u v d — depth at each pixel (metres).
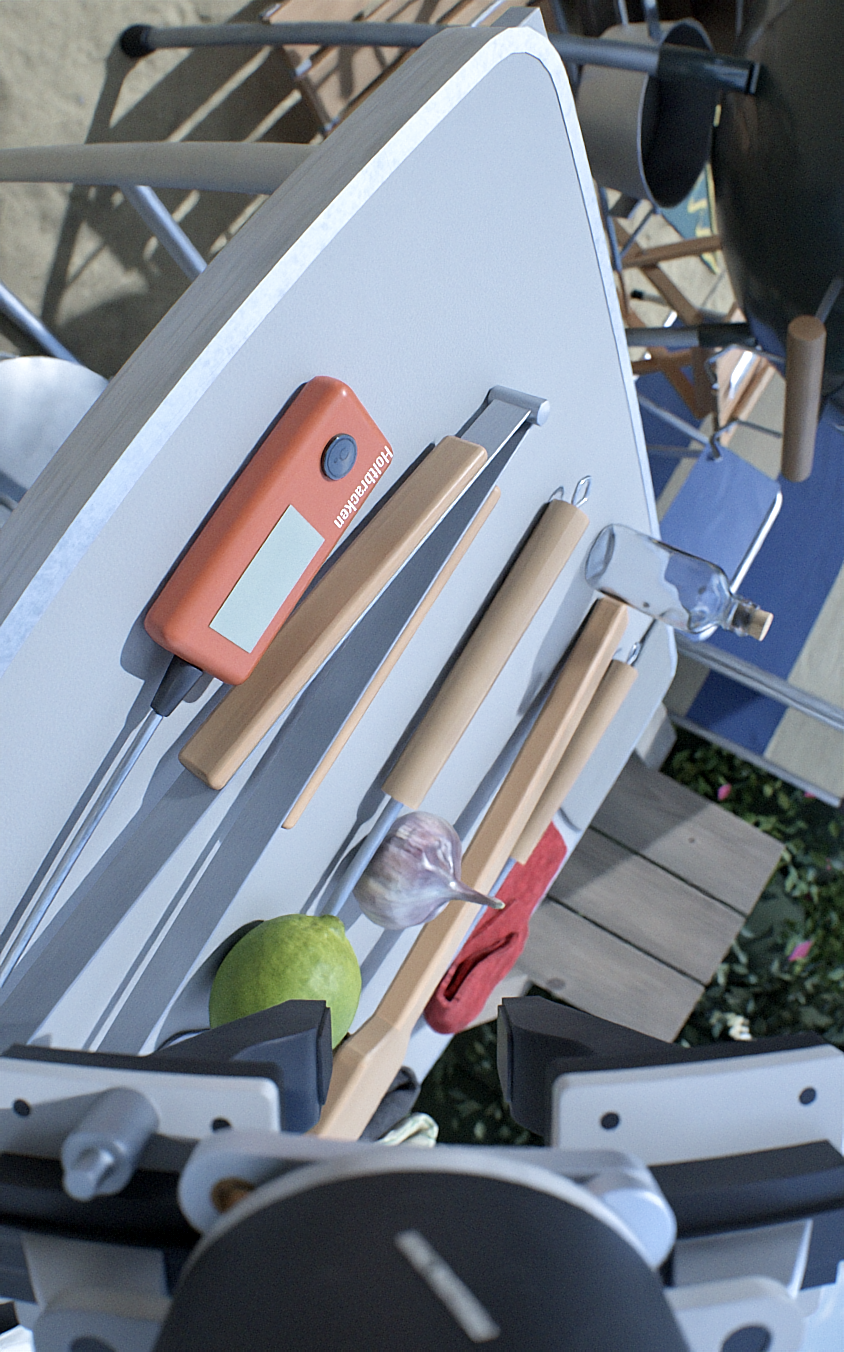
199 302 0.188
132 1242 0.083
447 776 0.401
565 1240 0.060
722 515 1.314
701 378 1.385
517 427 0.271
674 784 1.518
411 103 0.196
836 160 0.448
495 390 0.281
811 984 1.864
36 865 0.204
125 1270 0.078
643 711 0.667
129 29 0.662
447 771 0.399
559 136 0.246
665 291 1.309
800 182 0.483
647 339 0.825
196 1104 0.094
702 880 1.485
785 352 0.616
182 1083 0.095
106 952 0.244
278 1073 0.102
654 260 1.331
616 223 1.416
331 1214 0.062
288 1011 0.158
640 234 1.711
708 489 1.324
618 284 1.729
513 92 0.218
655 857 1.501
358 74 0.716
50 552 0.170
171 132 0.777
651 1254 0.072
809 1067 0.096
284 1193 0.068
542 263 0.273
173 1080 0.096
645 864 1.501
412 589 0.270
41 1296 0.072
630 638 0.555
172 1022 0.294
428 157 0.205
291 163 0.271
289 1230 0.061
